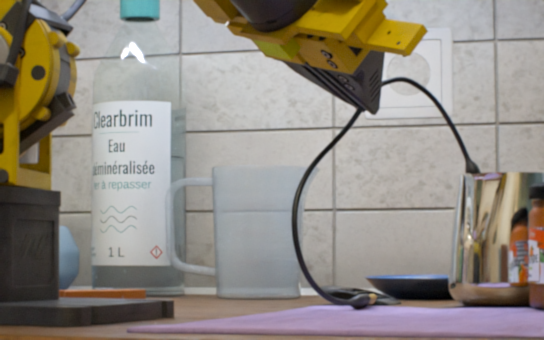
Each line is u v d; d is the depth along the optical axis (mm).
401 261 1216
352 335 620
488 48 1204
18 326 696
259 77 1266
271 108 1260
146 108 1175
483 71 1204
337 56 814
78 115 1318
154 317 781
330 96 1244
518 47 1196
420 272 1210
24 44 765
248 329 637
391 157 1224
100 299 812
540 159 1185
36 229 782
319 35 804
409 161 1219
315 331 627
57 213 804
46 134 802
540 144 1186
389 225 1221
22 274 766
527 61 1193
